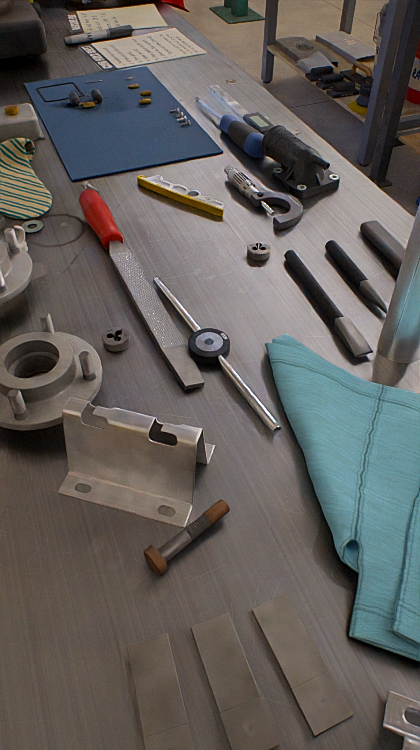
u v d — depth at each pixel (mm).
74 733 319
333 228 662
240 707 323
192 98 911
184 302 571
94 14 1200
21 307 564
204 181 734
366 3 4358
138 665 338
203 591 373
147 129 829
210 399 485
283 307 566
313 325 548
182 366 500
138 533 401
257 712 322
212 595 371
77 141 802
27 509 413
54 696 331
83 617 362
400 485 417
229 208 690
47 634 355
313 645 346
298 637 349
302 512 412
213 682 332
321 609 365
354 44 3051
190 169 755
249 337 537
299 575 381
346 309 564
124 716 325
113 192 714
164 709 323
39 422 434
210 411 476
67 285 588
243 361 515
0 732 319
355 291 584
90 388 457
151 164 759
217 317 556
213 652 343
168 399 485
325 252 629
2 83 950
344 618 362
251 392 476
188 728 316
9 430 462
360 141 2800
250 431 462
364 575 365
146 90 925
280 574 381
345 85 2646
